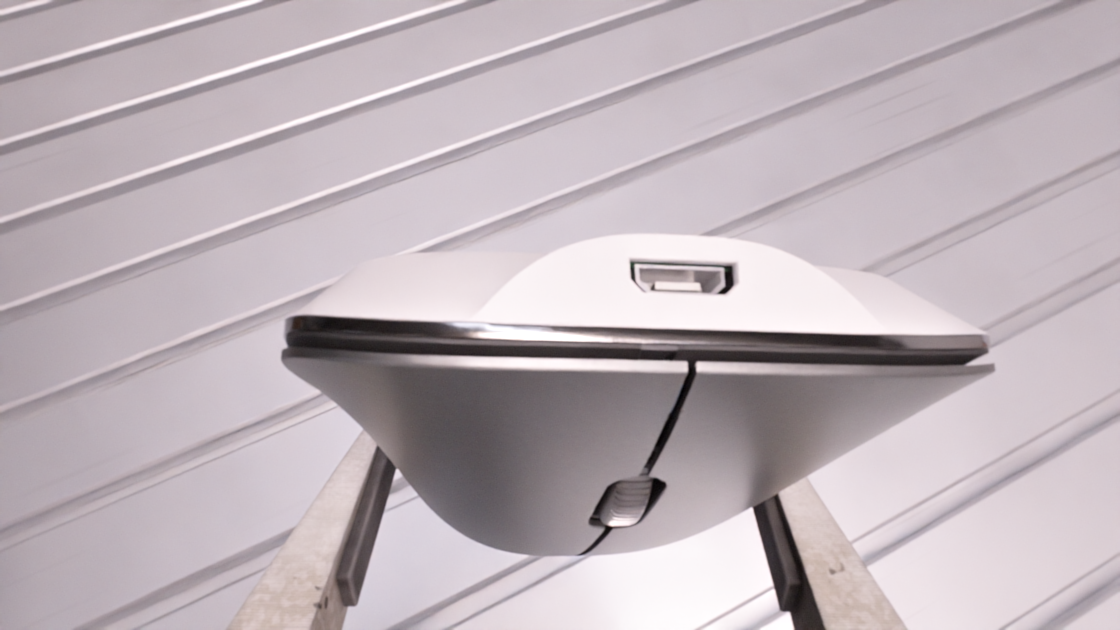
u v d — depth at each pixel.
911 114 0.395
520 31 0.419
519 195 0.364
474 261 0.063
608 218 0.358
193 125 0.381
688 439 0.063
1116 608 0.278
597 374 0.055
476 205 0.360
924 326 0.061
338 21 0.420
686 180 0.371
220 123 0.382
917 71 0.411
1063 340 0.332
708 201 0.365
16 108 0.384
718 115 0.392
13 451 0.297
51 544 0.280
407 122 0.385
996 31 0.438
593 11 0.429
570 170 0.372
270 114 0.385
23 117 0.381
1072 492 0.299
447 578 0.277
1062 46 0.423
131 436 0.301
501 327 0.054
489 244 0.350
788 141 0.384
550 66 0.407
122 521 0.285
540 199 0.363
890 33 0.425
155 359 0.325
